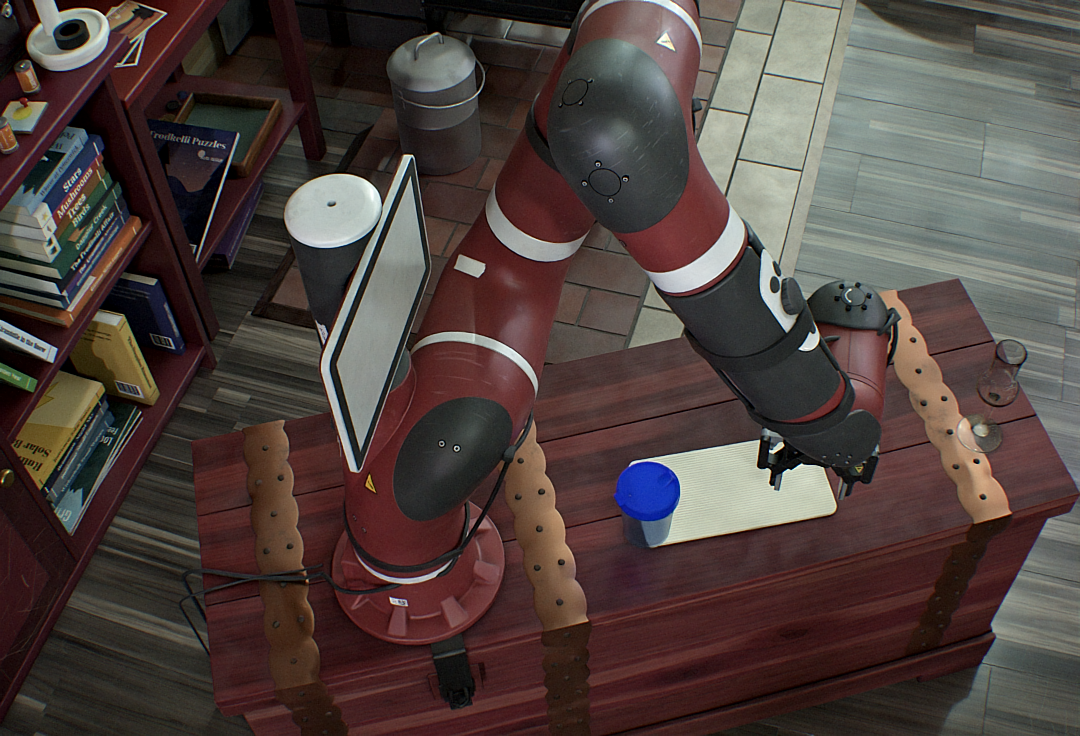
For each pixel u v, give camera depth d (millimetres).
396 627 1444
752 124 2736
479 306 1254
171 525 2175
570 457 1602
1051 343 2333
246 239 2605
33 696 1975
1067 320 2367
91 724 1943
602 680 1641
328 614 1478
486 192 2640
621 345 2364
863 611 1674
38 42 1783
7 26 1798
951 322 1710
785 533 1517
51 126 1700
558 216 1193
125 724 1941
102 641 2036
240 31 2943
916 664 1849
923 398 1630
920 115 2753
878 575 1595
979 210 2561
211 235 2378
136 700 1968
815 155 2673
